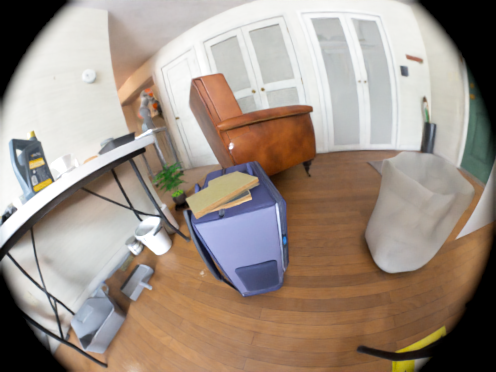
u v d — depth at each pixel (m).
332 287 0.442
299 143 1.072
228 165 1.141
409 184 0.252
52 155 0.381
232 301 0.509
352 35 0.803
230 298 0.524
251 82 1.594
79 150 0.576
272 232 0.331
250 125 0.905
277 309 0.437
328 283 0.466
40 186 0.192
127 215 0.956
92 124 0.645
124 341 0.278
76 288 0.394
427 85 0.597
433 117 0.743
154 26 0.901
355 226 0.670
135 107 3.426
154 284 0.625
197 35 1.314
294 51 1.210
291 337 0.317
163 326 0.399
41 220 0.293
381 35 0.600
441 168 0.244
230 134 0.869
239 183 0.352
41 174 0.202
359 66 1.018
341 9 0.607
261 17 1.009
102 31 0.384
